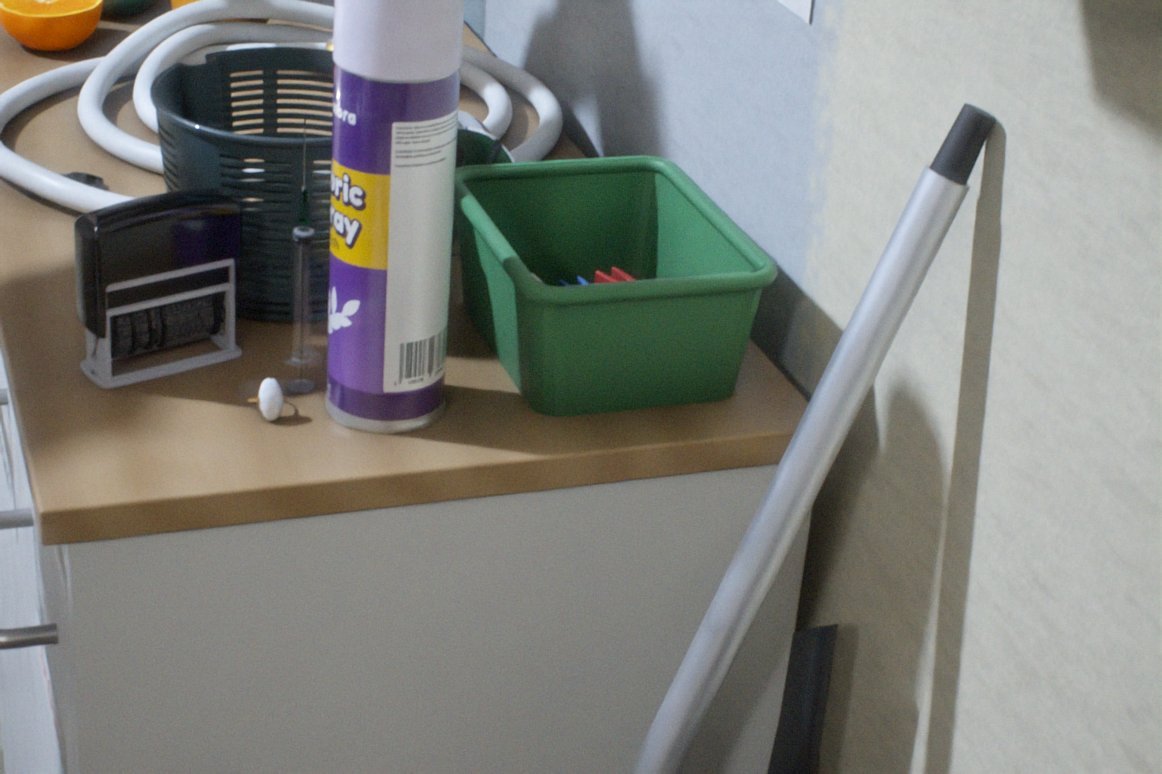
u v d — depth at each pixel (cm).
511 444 94.4
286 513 90.3
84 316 95.6
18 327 101.2
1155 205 75.6
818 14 100.3
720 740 106.1
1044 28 81.6
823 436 89.1
